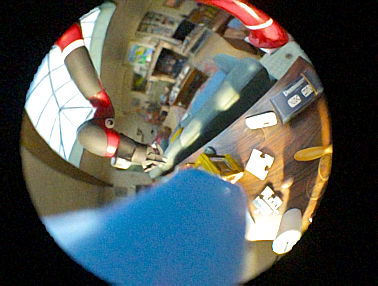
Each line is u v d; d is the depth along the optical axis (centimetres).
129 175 365.1
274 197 11.7
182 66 310.5
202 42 164.1
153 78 300.8
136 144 27.3
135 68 256.4
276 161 14.1
